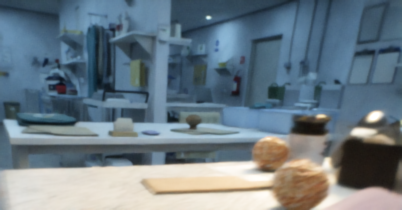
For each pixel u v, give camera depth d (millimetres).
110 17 4633
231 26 8382
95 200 341
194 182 413
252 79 7984
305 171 316
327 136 512
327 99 5388
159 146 1751
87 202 334
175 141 1736
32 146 1525
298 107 5674
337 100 5240
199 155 4022
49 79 5596
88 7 5548
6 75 8957
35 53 9101
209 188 390
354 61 4106
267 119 2193
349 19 5742
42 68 9247
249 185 409
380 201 227
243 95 8130
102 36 4648
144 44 3500
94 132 1671
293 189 313
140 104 3612
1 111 9156
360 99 4070
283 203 327
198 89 4094
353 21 5685
